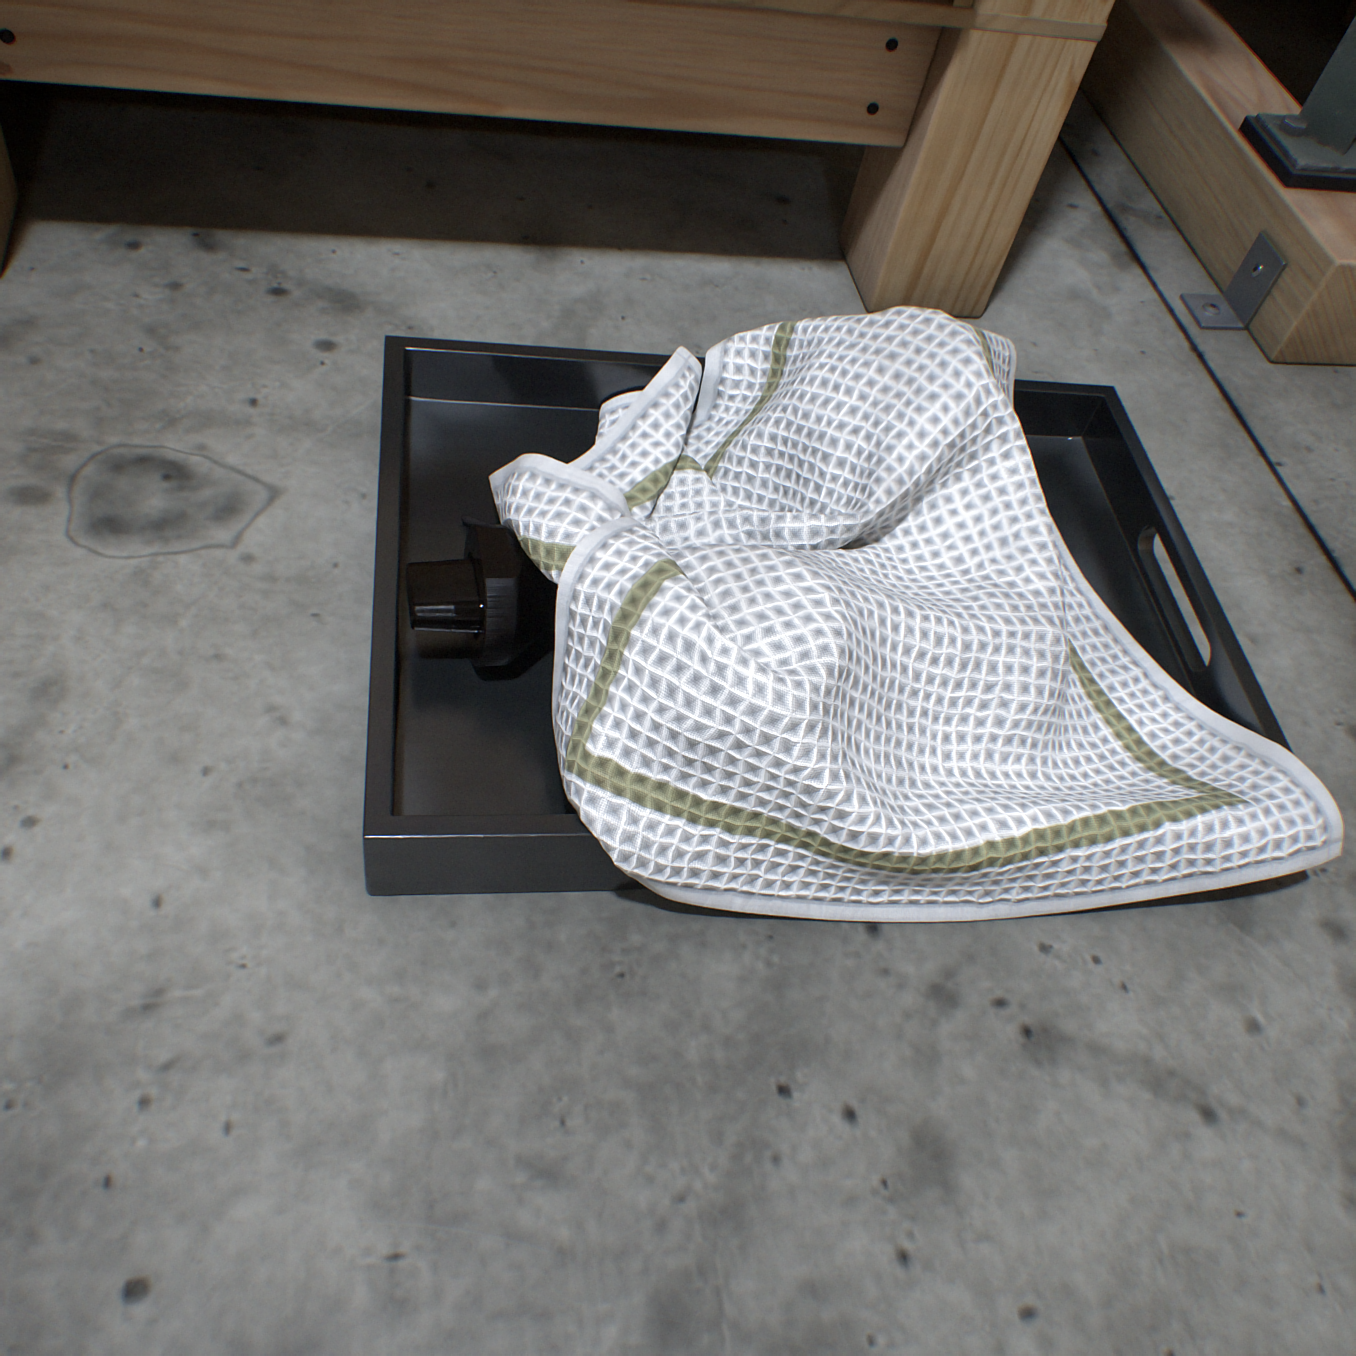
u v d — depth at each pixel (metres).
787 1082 0.530
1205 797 0.603
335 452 0.710
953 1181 0.516
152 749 0.574
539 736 0.599
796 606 0.540
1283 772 0.617
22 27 0.664
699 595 0.523
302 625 0.632
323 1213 0.467
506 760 0.587
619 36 0.724
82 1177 0.460
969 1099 0.540
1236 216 0.967
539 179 0.917
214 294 0.775
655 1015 0.538
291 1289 0.450
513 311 0.817
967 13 0.723
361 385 0.748
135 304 0.757
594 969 0.546
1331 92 0.918
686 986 0.549
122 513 0.656
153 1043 0.494
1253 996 0.597
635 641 0.522
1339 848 0.610
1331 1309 0.512
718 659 0.502
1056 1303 0.494
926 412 0.636
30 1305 0.433
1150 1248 0.514
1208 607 0.685
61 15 0.663
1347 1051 0.587
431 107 0.737
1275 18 1.365
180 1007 0.504
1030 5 0.726
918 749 0.587
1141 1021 0.578
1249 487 0.841
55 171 0.823
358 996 0.520
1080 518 0.768
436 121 0.941
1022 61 0.753
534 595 0.587
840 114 0.787
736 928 0.570
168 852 0.544
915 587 0.630
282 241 0.820
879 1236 0.498
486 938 0.546
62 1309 0.434
